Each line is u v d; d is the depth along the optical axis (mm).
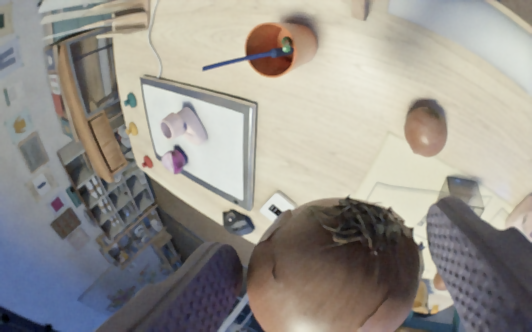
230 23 381
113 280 3308
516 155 197
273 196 540
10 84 981
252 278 70
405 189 369
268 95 425
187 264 65
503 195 237
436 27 167
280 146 473
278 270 63
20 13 736
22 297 1072
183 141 606
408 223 398
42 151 1671
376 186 401
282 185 528
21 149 1334
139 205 3438
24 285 1192
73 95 980
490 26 110
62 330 1726
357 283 50
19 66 1026
